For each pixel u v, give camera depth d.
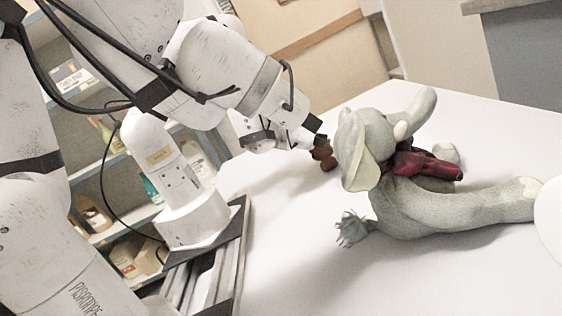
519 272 0.327
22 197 0.269
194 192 0.620
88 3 0.275
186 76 0.331
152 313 0.348
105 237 1.874
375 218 0.515
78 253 0.291
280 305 0.444
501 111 0.627
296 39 3.452
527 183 0.362
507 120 0.588
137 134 0.558
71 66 1.631
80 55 0.295
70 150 2.042
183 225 0.605
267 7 3.324
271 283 0.494
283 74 3.569
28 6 1.528
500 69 0.915
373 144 0.390
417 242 0.428
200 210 0.605
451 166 0.421
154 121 0.581
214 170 1.958
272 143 0.662
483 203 0.365
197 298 0.551
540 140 0.495
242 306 0.479
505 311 0.300
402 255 0.420
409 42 1.824
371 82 3.670
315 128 0.385
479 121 0.633
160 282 2.166
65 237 0.285
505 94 0.944
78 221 2.216
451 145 0.519
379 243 0.460
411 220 0.407
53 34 1.728
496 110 0.640
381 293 0.383
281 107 0.344
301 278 0.472
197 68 0.326
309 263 0.494
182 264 0.600
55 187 0.335
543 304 0.290
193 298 0.556
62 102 0.327
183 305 0.531
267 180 0.892
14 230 0.254
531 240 0.352
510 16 0.792
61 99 0.327
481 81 1.390
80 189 2.137
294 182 0.793
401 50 1.965
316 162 0.841
